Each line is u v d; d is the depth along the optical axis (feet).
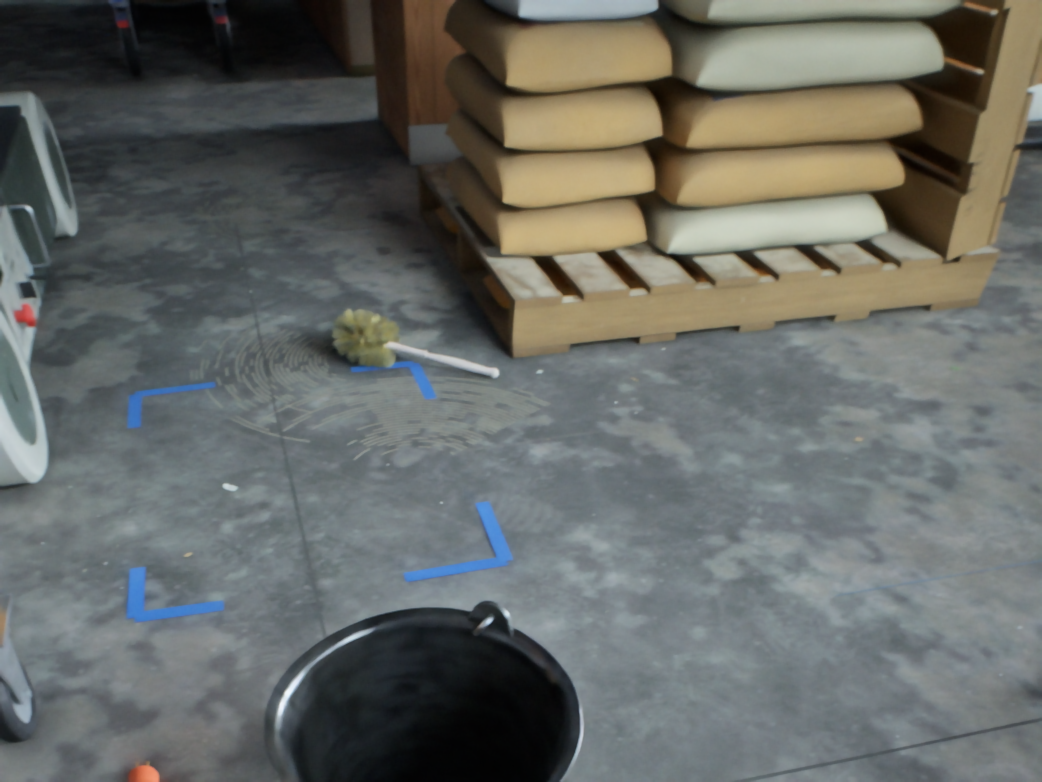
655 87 6.013
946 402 5.674
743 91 5.563
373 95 11.087
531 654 2.803
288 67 12.141
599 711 3.800
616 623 4.194
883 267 6.326
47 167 6.954
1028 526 4.737
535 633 4.145
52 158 7.148
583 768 3.582
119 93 11.142
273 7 15.264
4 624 3.342
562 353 6.149
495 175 5.953
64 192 7.389
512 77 5.385
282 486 4.999
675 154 5.968
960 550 4.590
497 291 6.412
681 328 6.248
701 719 3.768
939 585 4.392
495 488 4.986
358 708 3.048
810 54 5.388
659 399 5.698
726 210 6.109
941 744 3.671
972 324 6.481
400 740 3.252
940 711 3.800
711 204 5.990
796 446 5.300
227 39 11.486
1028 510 4.840
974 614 4.240
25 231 5.846
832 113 5.698
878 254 6.484
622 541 4.642
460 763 3.339
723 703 3.833
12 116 6.310
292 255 7.398
